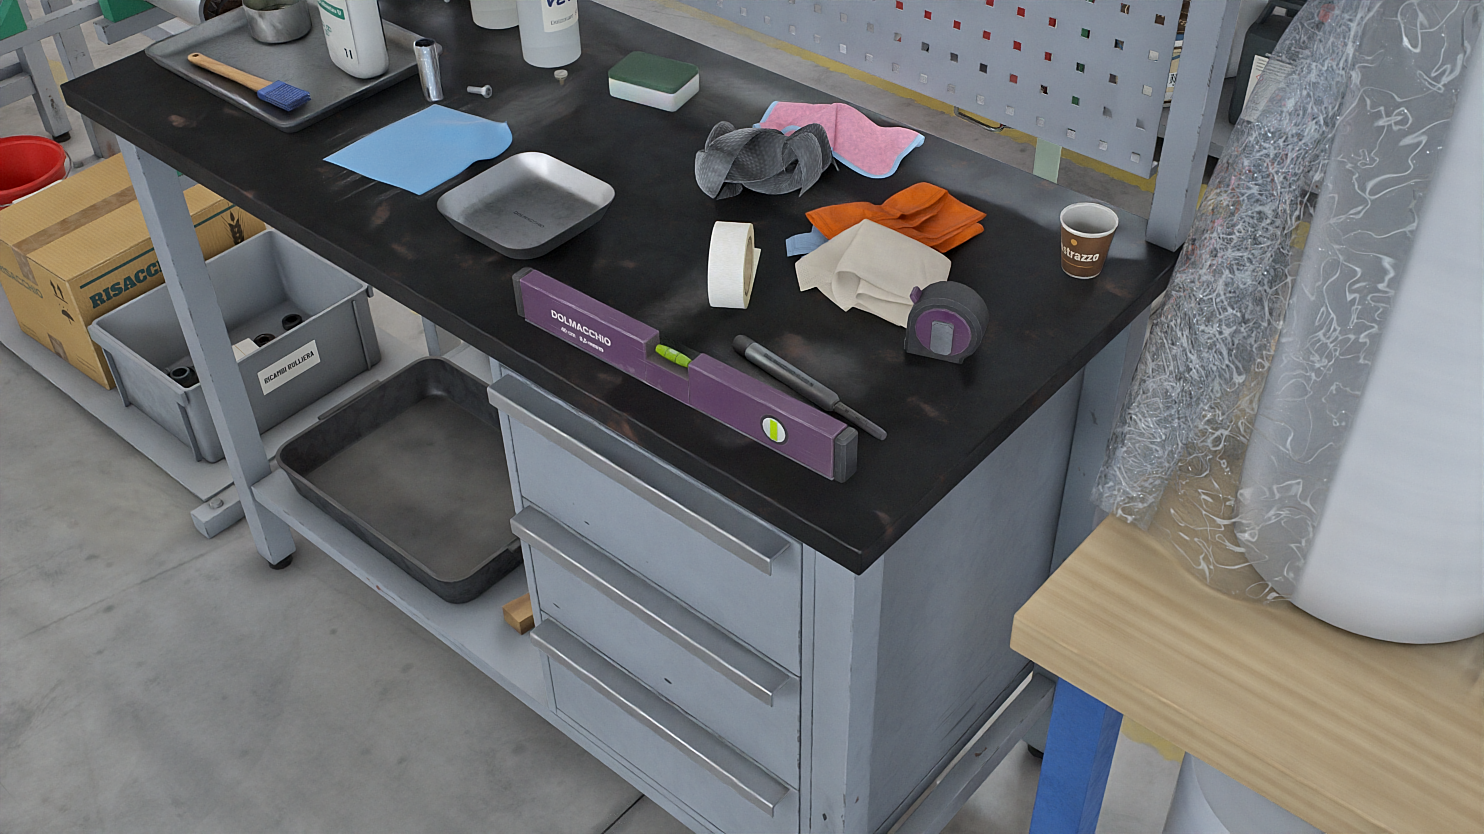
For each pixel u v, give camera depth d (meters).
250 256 2.776
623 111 1.768
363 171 1.677
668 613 1.542
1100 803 1.314
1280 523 1.106
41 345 2.810
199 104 1.803
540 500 1.644
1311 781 1.017
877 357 1.407
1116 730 1.239
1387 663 1.093
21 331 2.844
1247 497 1.151
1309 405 1.038
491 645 2.031
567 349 1.427
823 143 1.616
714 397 1.327
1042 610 1.139
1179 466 1.256
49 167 3.017
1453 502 1.001
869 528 1.237
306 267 2.765
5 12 2.789
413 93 1.812
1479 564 1.039
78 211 2.702
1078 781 1.252
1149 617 1.131
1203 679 1.085
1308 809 1.029
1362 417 0.999
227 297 2.775
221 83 1.839
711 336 1.437
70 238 2.635
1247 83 3.094
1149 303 1.503
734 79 1.821
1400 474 1.003
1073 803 1.273
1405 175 0.895
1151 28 1.428
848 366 1.398
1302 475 1.066
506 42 1.908
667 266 1.527
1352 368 0.989
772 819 1.670
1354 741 1.041
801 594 1.387
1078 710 1.201
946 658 1.724
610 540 1.582
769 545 1.347
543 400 1.507
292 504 2.248
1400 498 1.014
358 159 1.697
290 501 2.253
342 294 2.722
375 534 2.098
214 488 2.502
